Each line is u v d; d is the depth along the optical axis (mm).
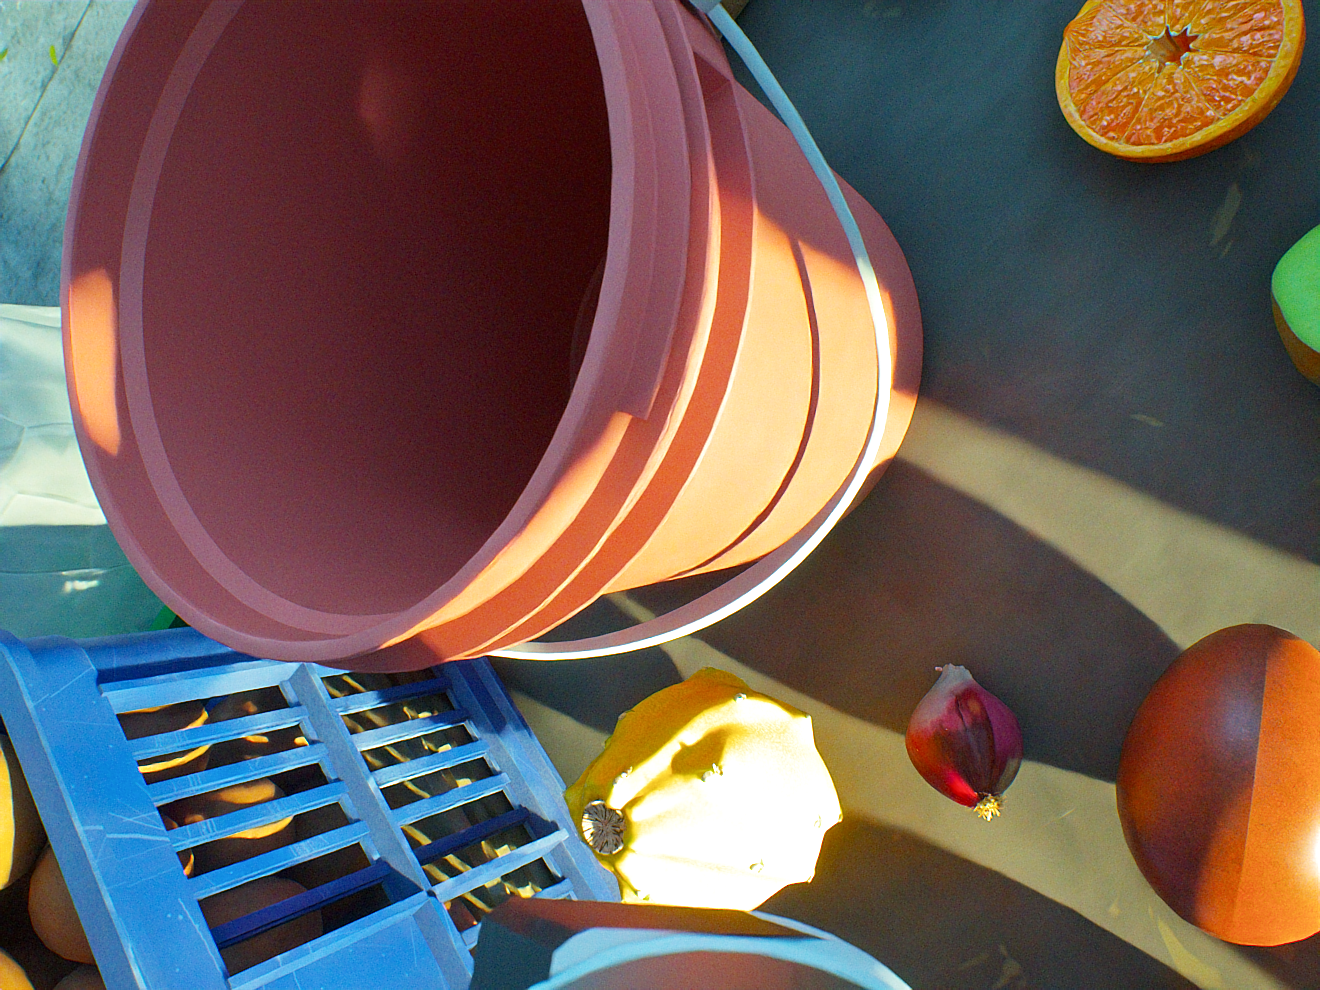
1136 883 303
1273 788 237
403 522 303
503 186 348
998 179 331
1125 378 309
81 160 254
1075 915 311
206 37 253
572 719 413
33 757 276
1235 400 293
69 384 253
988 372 330
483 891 363
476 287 365
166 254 272
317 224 306
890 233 338
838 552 355
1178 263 302
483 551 180
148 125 261
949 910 331
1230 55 271
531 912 126
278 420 294
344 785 344
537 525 186
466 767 402
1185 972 295
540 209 368
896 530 345
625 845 282
